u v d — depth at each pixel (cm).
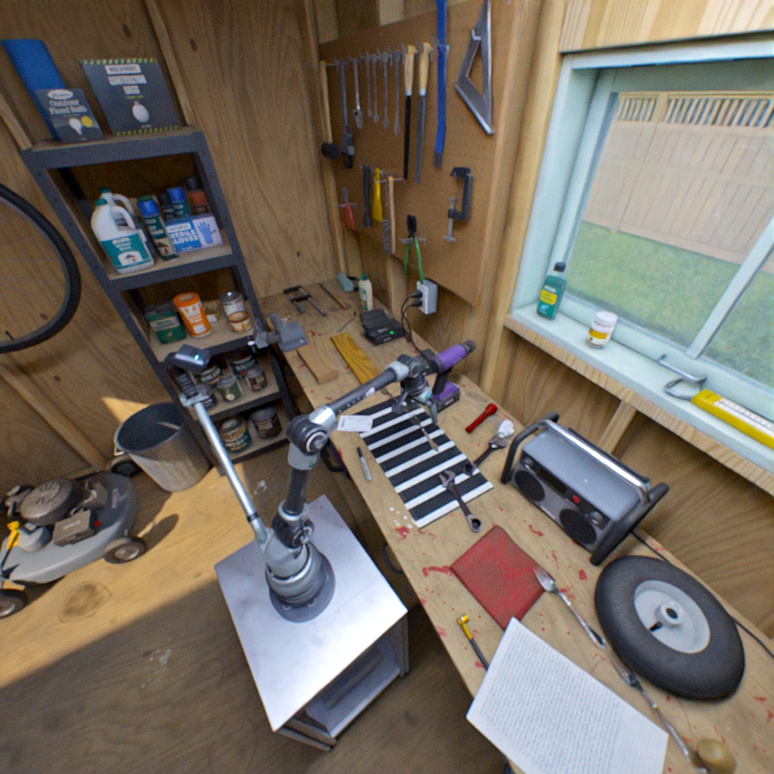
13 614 166.0
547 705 67.5
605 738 63.9
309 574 85.8
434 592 83.5
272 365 191.1
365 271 220.2
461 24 84.8
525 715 66.0
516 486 101.4
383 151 134.2
